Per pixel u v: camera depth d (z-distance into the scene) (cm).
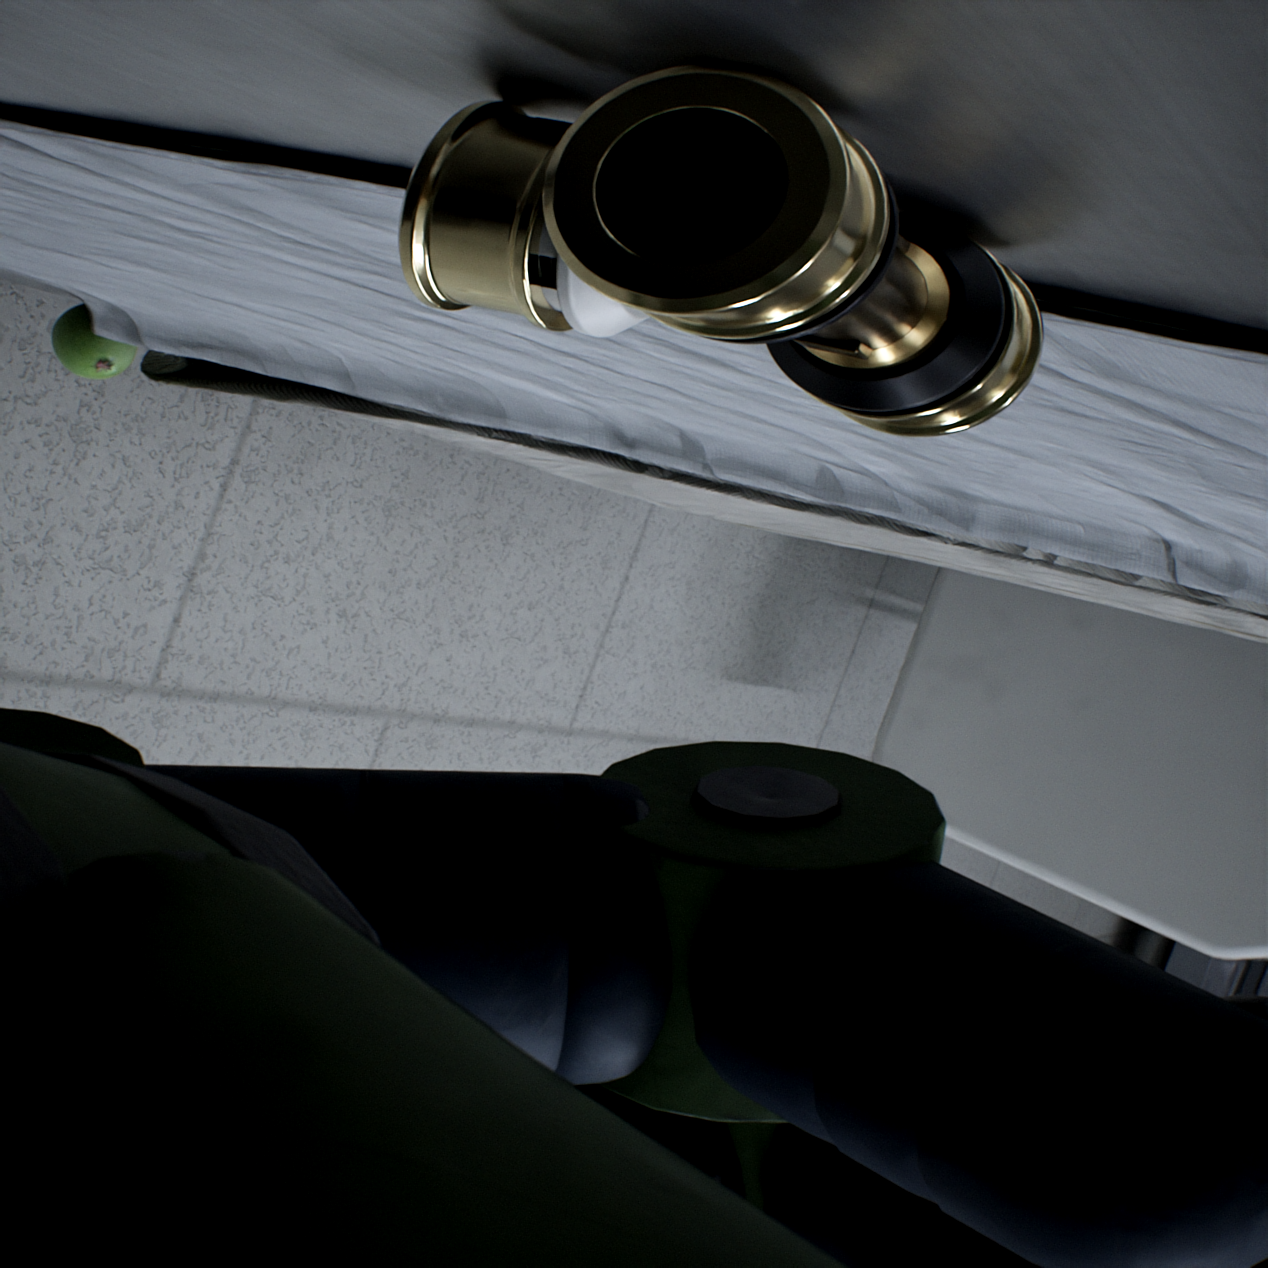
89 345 82.3
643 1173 5.5
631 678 147.6
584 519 135.1
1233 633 121.6
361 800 10.9
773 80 22.5
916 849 10.8
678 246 23.0
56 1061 5.3
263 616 110.7
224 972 5.7
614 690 146.0
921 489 67.8
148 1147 5.1
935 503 68.2
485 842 10.7
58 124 38.1
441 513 121.4
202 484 103.2
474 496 123.7
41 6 27.8
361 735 122.0
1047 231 27.3
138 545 100.7
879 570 178.8
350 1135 5.2
